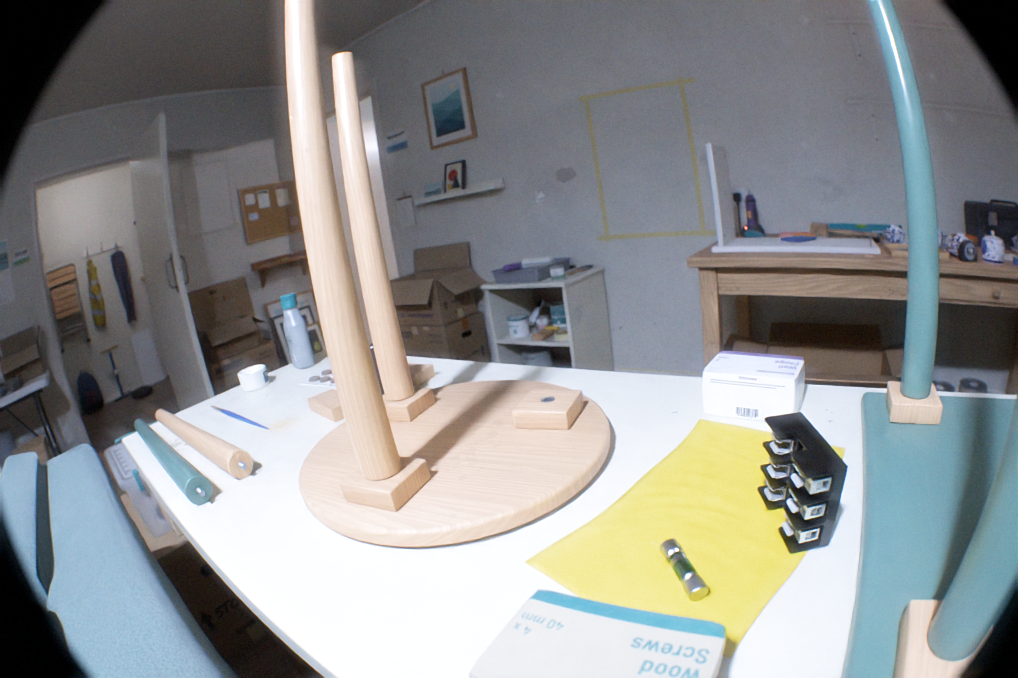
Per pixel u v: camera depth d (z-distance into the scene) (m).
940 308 1.605
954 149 1.332
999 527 0.101
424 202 2.947
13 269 1.778
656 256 2.366
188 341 2.424
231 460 0.481
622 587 0.285
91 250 3.563
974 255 0.994
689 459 0.420
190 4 1.556
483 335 3.061
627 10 1.962
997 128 1.137
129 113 2.372
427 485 0.408
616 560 0.312
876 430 0.351
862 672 0.149
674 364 2.497
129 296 4.003
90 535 0.322
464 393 0.609
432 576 0.322
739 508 0.338
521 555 0.336
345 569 0.335
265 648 1.039
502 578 0.314
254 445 0.583
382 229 4.294
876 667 0.148
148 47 1.760
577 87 2.270
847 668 0.159
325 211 0.327
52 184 2.969
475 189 2.708
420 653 0.250
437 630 0.269
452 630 0.268
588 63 2.187
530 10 2.225
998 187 1.239
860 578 0.215
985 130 1.187
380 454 0.379
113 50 1.551
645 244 2.377
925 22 1.158
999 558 0.098
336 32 2.690
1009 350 1.399
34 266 1.934
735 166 1.993
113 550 0.304
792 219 1.925
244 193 3.358
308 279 3.974
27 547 0.233
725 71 1.843
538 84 2.377
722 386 0.478
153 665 0.187
